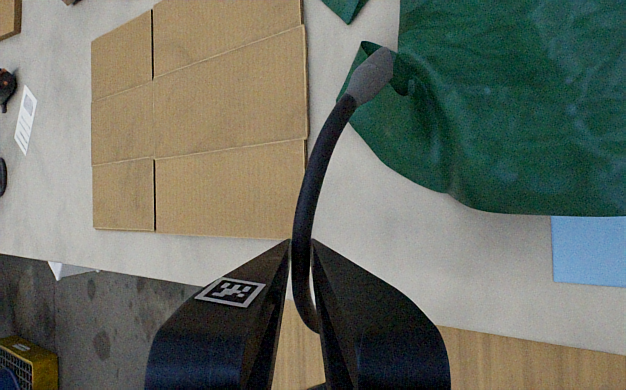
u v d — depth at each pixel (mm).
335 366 104
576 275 233
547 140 231
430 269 285
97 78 560
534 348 347
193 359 66
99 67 557
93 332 2081
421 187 289
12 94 774
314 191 127
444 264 279
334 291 91
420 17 261
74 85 618
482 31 249
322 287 111
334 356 106
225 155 403
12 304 2765
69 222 624
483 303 263
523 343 352
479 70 241
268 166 368
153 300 1762
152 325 1765
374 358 67
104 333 2013
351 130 324
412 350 68
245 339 69
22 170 740
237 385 66
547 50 240
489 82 238
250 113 382
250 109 382
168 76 461
